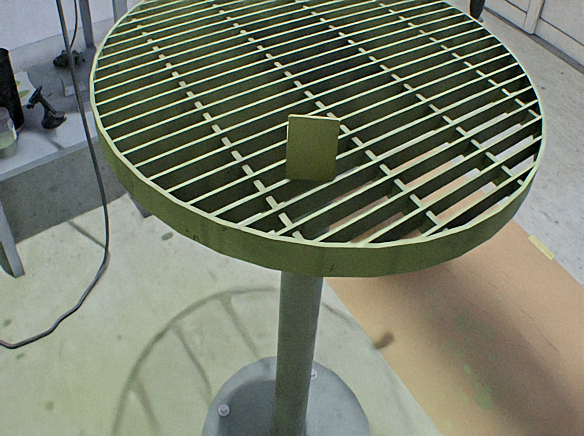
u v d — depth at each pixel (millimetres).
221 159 474
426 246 411
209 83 554
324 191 446
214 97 541
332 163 436
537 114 565
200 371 1306
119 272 1504
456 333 1430
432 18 726
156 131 492
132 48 592
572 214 1813
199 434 1192
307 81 581
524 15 2865
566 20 2682
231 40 620
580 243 1711
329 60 615
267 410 1233
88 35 1764
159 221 1656
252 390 1267
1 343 1293
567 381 1333
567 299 1533
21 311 1380
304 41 634
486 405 1280
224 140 488
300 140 423
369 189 447
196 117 513
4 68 1316
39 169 1795
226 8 691
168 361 1318
